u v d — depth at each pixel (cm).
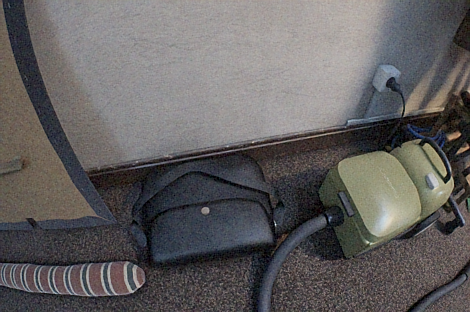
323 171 69.5
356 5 39.9
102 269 42.6
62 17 28.6
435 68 58.8
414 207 39.7
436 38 48.5
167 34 38.4
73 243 52.0
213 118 56.8
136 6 32.6
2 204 43.1
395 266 47.8
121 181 64.7
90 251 51.3
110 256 51.1
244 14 38.8
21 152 36.5
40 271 38.9
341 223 47.5
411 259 48.1
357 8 40.5
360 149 75.3
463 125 61.5
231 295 46.6
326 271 49.5
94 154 55.6
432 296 36.8
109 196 63.1
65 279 39.0
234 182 54.0
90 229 55.6
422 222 45.7
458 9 39.2
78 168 43.4
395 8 40.6
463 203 57.1
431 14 41.7
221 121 58.2
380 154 49.6
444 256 46.1
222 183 56.2
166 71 44.3
